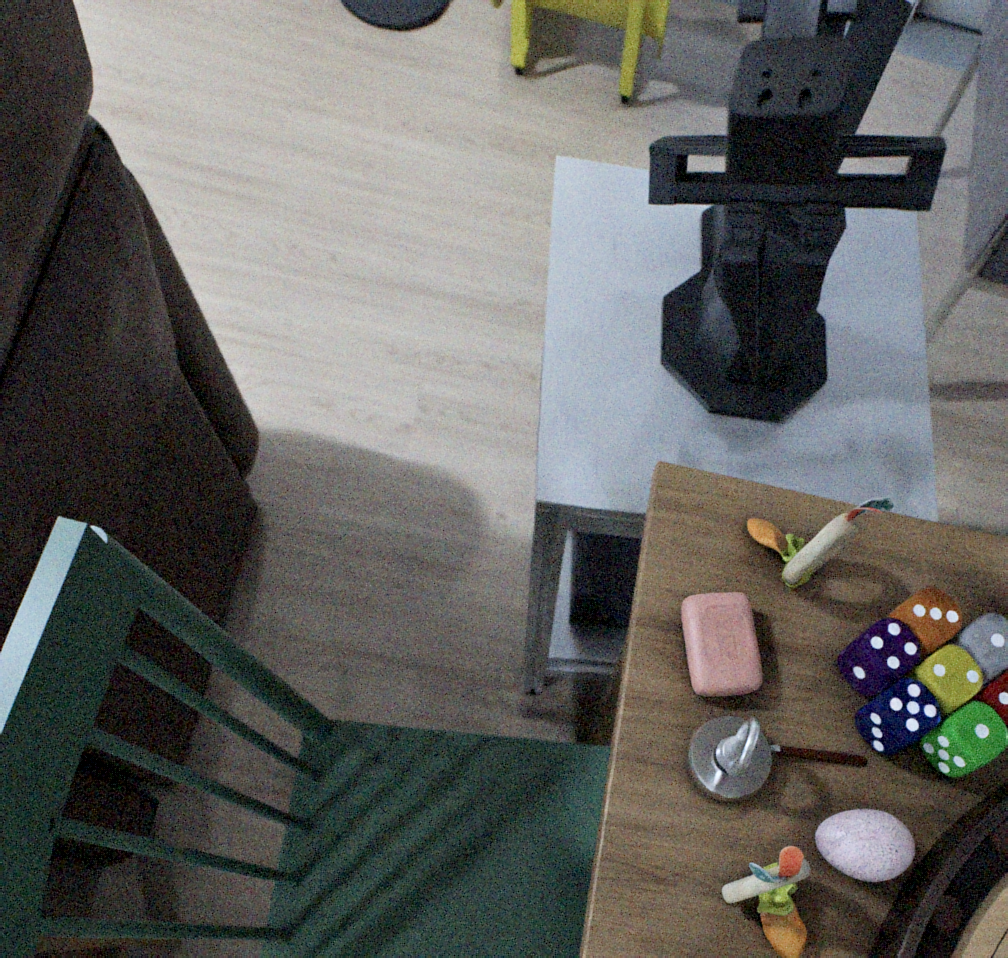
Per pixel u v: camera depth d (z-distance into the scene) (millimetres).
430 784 861
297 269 1502
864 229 901
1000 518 1589
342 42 1635
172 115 1541
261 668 680
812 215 374
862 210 907
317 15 1642
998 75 1332
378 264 1528
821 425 834
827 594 653
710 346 802
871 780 621
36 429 685
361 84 1618
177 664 1120
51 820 469
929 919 558
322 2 1651
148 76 1554
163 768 571
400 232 1551
